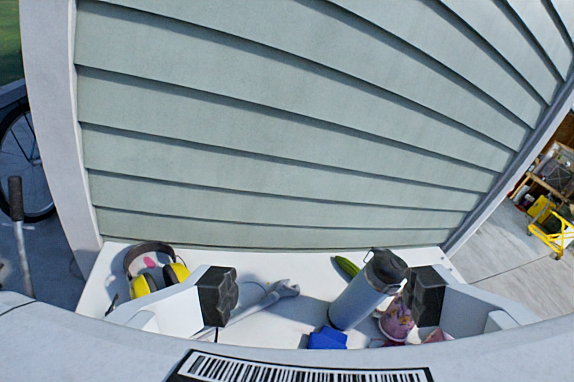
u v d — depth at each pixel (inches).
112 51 12.79
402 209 32.28
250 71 16.54
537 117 30.22
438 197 33.19
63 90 12.50
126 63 13.45
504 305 2.10
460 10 17.66
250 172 21.49
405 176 27.76
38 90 11.82
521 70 23.60
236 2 13.69
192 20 13.35
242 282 20.97
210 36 14.57
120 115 15.16
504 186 36.18
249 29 14.75
